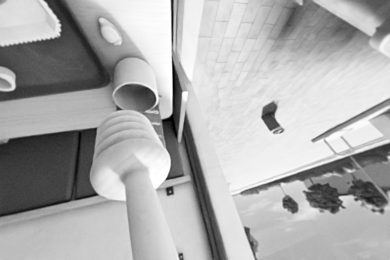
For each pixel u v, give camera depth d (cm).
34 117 32.8
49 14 17.8
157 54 27.2
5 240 58.0
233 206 76.7
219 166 88.3
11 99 25.8
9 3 17.0
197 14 84.6
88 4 19.1
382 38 20.8
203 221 71.0
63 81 26.8
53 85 26.7
